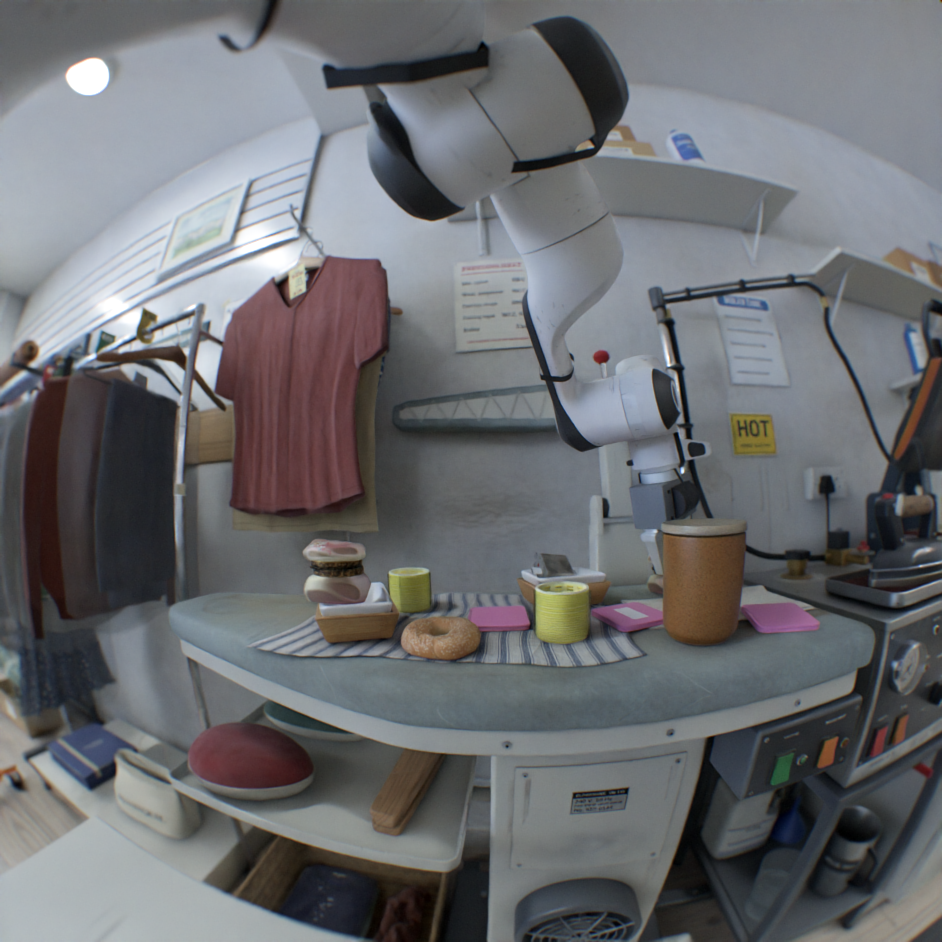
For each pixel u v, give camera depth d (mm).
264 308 747
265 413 717
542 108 157
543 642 381
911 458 415
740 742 263
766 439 739
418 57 113
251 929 74
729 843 455
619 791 328
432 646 343
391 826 363
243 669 384
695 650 302
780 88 599
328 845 320
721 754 291
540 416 749
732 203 677
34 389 1241
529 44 126
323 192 998
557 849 331
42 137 526
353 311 678
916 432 391
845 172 679
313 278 737
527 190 253
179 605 496
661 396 407
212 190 1092
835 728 216
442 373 884
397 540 874
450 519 858
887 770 203
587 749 272
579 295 331
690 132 809
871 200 655
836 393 705
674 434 484
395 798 398
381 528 882
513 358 859
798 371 732
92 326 1168
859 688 259
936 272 445
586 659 321
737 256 774
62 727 889
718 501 760
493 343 862
